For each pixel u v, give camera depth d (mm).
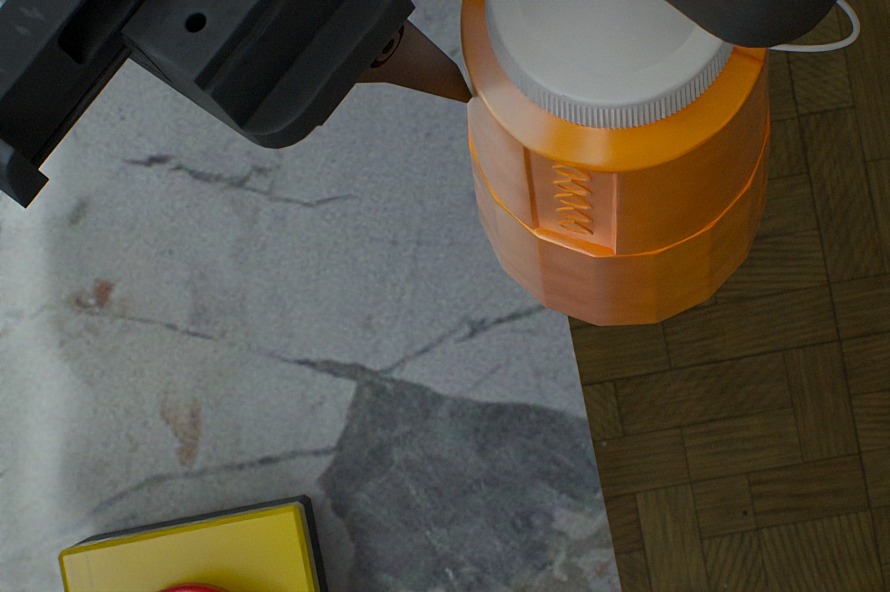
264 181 672
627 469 1481
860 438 1480
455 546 668
